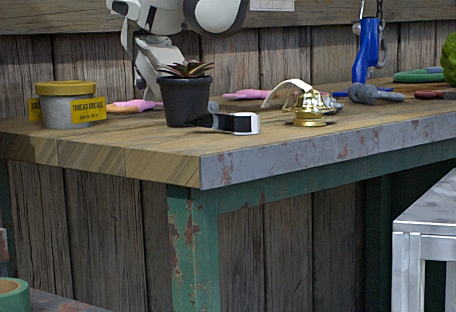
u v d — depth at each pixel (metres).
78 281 1.878
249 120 1.390
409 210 1.388
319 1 2.245
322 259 2.485
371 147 1.493
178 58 1.628
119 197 1.922
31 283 1.793
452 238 1.301
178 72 1.503
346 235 2.549
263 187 1.392
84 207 1.858
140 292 2.010
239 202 1.358
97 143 1.339
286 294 2.394
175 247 1.311
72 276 1.875
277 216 2.314
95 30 1.767
